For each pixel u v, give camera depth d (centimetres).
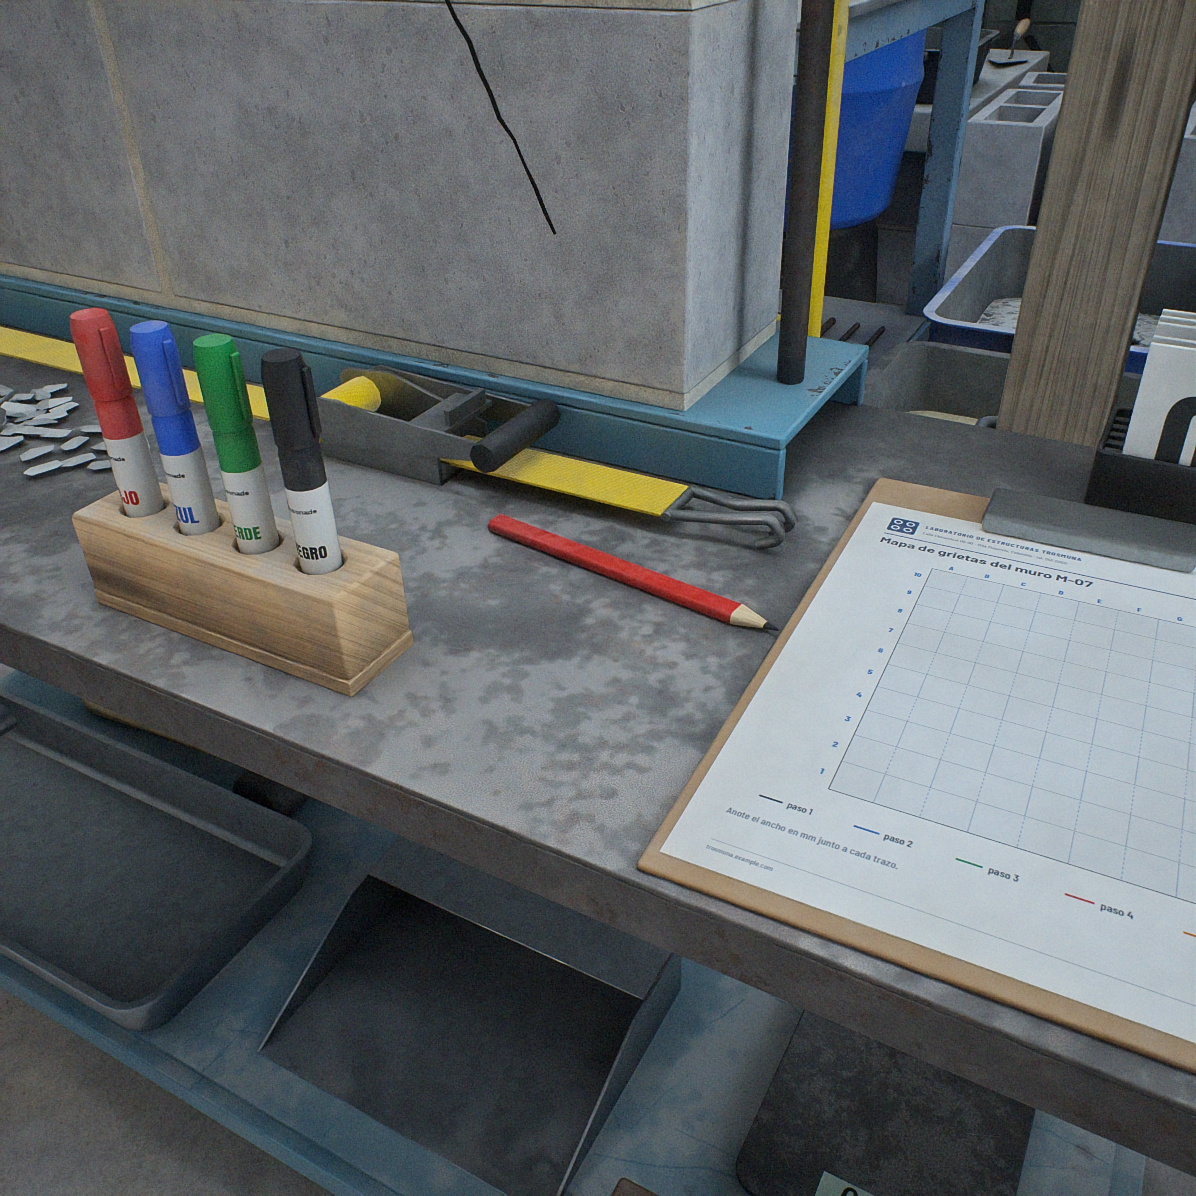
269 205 68.2
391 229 64.5
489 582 54.1
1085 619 49.5
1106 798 40.0
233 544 48.0
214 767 109.3
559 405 64.2
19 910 94.1
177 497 48.0
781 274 224.6
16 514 61.0
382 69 59.4
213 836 100.9
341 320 70.1
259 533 47.0
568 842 39.4
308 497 44.0
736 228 60.6
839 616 50.1
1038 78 248.3
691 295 57.5
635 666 48.1
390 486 62.8
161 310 77.5
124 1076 99.7
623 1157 75.2
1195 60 59.1
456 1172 74.6
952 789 40.6
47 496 62.7
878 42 129.4
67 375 78.2
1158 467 55.9
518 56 55.2
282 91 63.4
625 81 53.1
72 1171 92.5
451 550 56.7
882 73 202.0
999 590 51.6
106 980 87.9
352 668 46.2
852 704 44.8
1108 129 62.4
